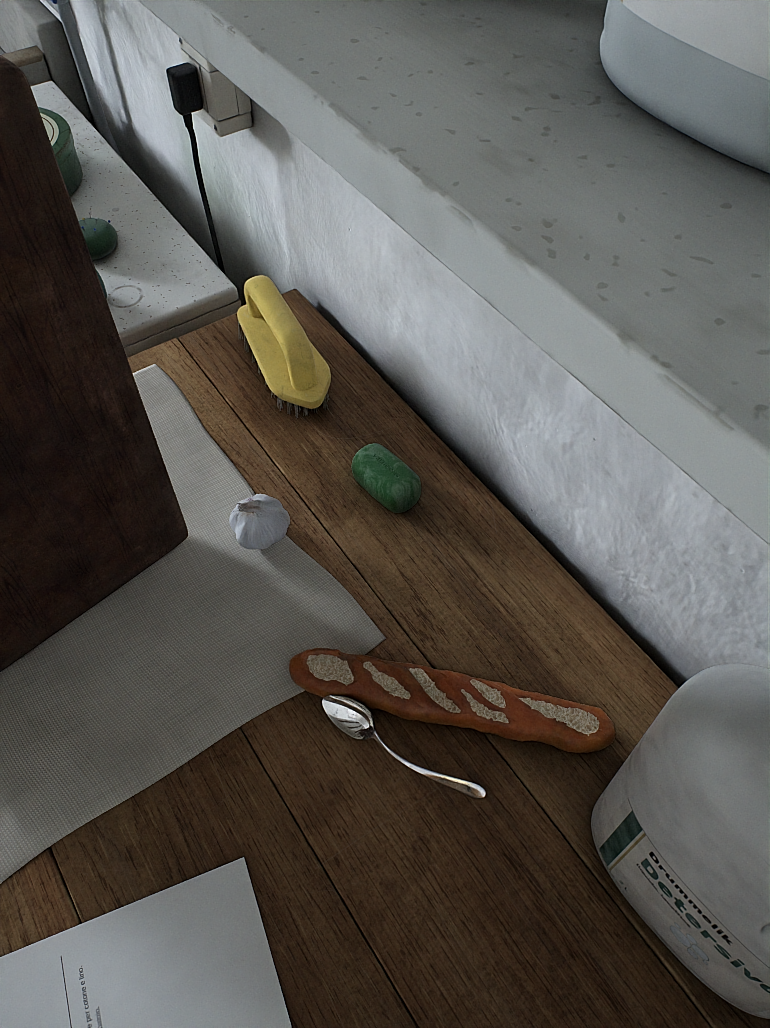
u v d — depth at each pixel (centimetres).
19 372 47.7
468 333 67.1
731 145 22.4
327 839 55.9
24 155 40.5
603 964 51.3
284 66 26.4
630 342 18.6
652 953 51.7
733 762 37.0
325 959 51.5
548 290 20.0
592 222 21.3
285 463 75.9
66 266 45.9
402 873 54.6
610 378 19.6
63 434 52.9
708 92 22.1
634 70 23.8
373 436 78.0
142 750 59.5
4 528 54.1
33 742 59.9
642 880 49.1
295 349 74.3
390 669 60.6
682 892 45.2
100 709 61.4
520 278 20.7
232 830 56.2
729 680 39.7
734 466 17.4
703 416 17.5
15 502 53.4
